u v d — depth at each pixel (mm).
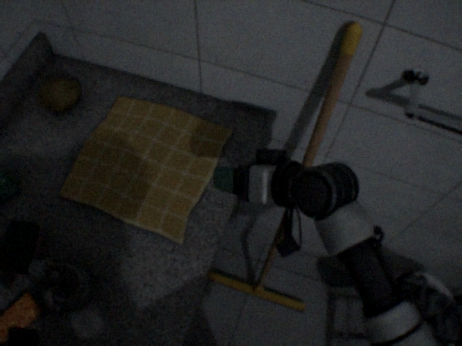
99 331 622
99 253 685
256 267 1565
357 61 618
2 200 723
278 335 1439
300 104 768
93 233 702
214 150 777
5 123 816
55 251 685
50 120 818
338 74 612
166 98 842
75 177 749
